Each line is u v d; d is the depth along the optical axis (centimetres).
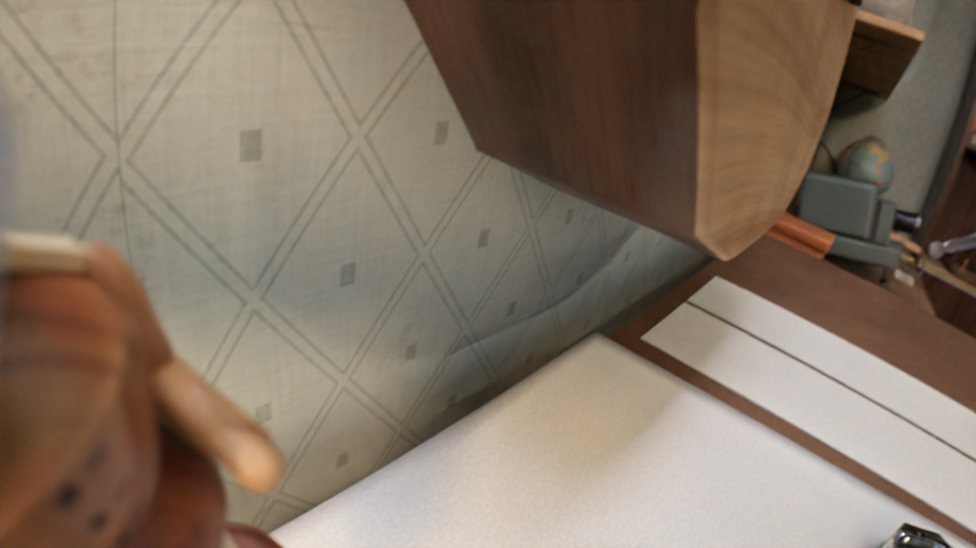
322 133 16.9
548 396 30.0
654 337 38.3
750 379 34.8
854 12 25.8
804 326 45.3
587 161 13.4
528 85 12.3
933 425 31.8
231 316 17.3
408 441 30.7
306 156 16.8
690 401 31.5
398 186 20.7
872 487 25.1
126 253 13.3
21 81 9.1
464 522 20.9
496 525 21.0
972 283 110.4
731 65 8.7
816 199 83.7
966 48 111.5
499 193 26.2
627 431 28.0
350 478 27.7
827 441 28.9
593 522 21.8
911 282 85.9
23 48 8.7
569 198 32.0
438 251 24.6
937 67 121.7
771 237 75.0
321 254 19.3
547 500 22.7
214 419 5.7
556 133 13.3
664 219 13.1
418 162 21.0
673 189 11.8
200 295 16.0
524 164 16.0
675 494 23.9
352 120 17.6
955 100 120.2
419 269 24.2
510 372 37.1
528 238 30.4
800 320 46.4
